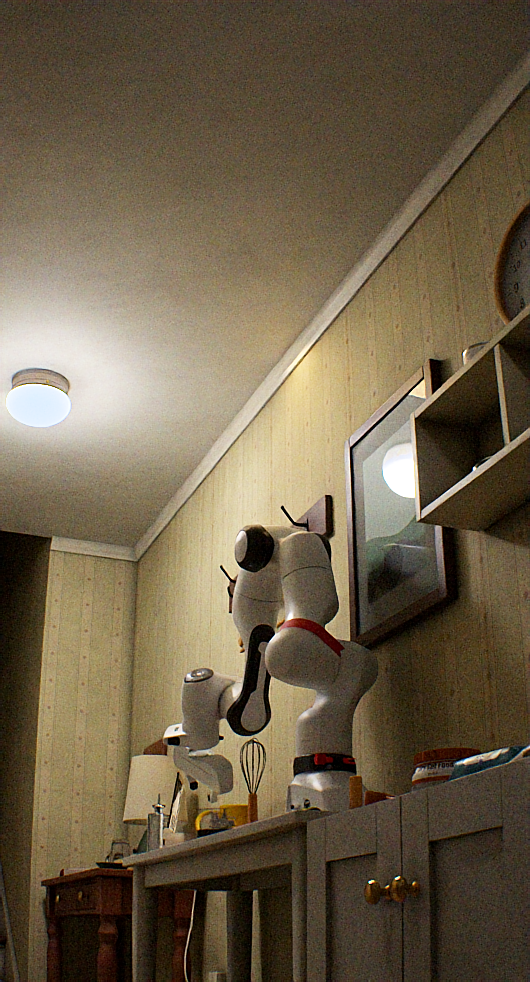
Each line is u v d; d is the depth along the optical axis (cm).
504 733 178.3
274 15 193.2
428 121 219.7
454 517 190.0
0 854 460.9
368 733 226.4
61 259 265.8
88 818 397.2
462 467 198.8
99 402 333.7
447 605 204.4
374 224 252.9
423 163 232.2
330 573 222.4
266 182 239.3
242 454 337.7
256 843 189.1
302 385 297.2
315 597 216.3
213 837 199.3
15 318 290.1
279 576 238.2
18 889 403.1
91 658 423.7
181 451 364.8
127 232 256.1
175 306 285.5
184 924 300.2
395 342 244.8
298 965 159.9
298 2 190.1
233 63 205.2
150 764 318.4
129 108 216.9
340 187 240.6
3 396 330.0
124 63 204.8
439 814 127.1
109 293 279.8
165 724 372.3
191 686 243.4
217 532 349.5
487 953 112.3
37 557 467.0
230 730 308.3
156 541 422.6
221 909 291.5
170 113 218.5
